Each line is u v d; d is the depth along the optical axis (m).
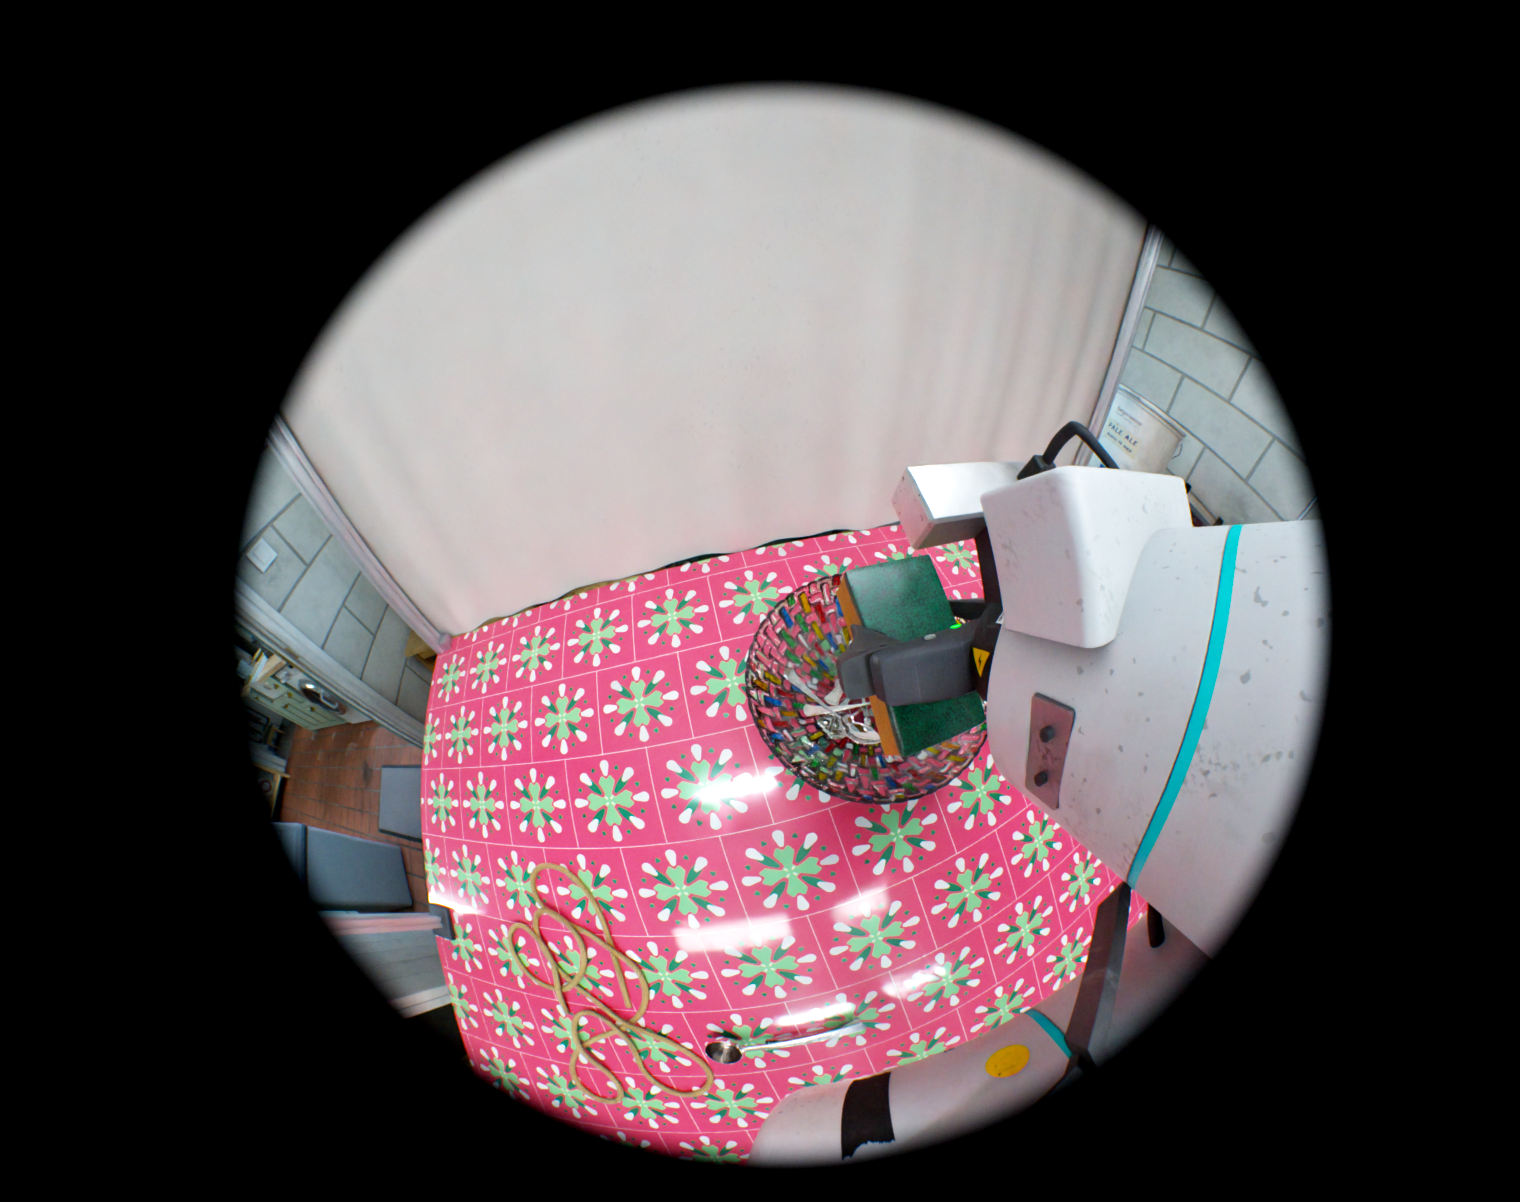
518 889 0.251
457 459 0.265
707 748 0.411
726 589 0.555
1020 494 0.057
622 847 0.325
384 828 0.598
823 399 0.414
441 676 0.436
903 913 0.277
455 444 0.247
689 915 0.279
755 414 0.411
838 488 0.563
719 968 0.234
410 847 0.620
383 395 0.115
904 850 0.330
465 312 0.121
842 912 0.286
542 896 0.256
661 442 0.408
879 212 0.155
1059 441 0.080
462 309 0.115
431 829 0.256
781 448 0.472
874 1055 0.131
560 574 0.521
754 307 0.275
